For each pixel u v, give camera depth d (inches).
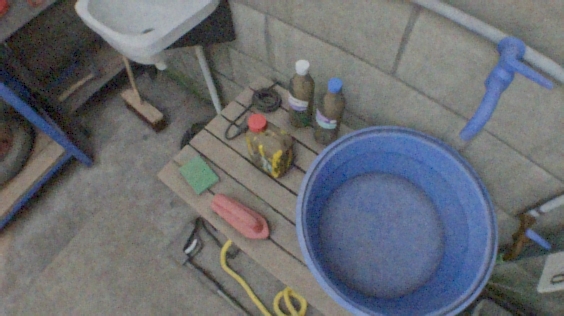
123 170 56.37
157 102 63.89
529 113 19.13
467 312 37.57
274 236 28.40
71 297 44.95
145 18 35.71
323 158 24.65
